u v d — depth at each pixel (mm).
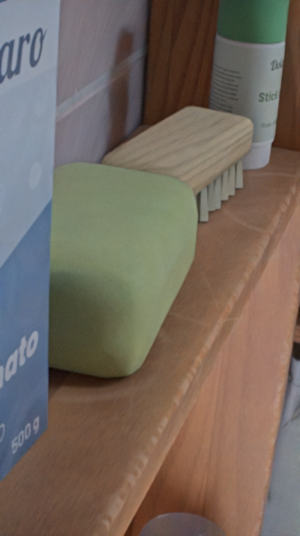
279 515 882
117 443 312
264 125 516
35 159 266
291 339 613
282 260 588
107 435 316
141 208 359
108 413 326
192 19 546
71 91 468
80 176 381
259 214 476
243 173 521
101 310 323
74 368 338
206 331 377
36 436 309
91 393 336
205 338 372
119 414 326
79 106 482
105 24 493
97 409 328
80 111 485
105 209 355
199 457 662
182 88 564
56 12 258
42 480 294
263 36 493
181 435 659
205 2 540
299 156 550
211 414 645
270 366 618
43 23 252
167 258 348
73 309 326
